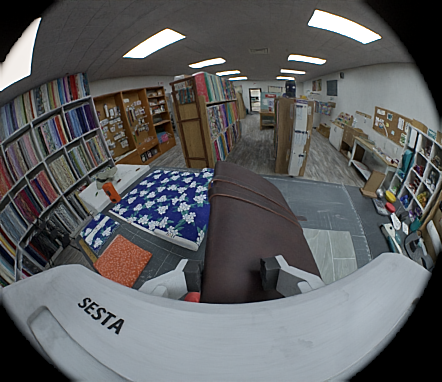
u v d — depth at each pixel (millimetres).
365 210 434
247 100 9273
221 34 1549
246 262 86
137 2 358
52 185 1411
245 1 554
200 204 651
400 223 217
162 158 3963
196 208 631
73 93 1269
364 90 1350
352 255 302
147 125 3679
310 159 2783
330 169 2321
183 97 1827
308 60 2296
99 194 919
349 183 1831
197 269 74
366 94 1333
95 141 2028
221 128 2726
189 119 2047
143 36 1131
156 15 709
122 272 420
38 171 1096
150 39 1294
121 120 2883
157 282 58
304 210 571
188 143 2394
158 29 1067
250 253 94
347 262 292
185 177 983
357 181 1810
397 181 777
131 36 1003
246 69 4768
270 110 5134
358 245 320
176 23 1017
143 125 3696
